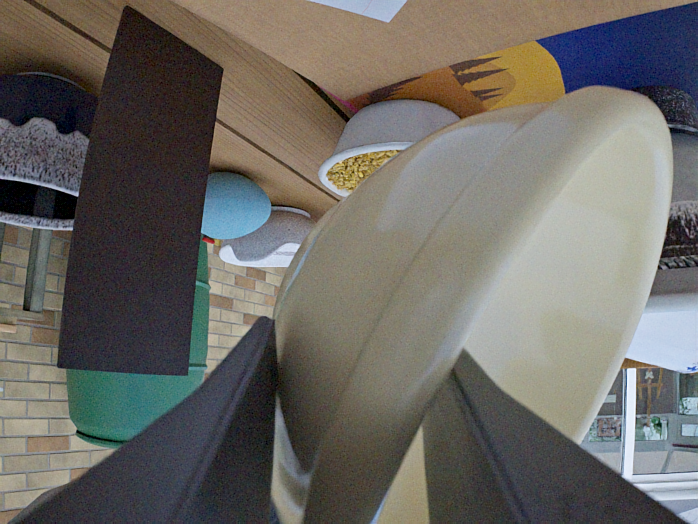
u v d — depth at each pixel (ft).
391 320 0.235
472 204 0.241
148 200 0.766
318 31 0.784
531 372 0.645
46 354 6.193
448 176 0.284
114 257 0.706
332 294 0.292
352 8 0.723
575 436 0.607
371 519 0.233
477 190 0.245
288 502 0.298
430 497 0.271
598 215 0.542
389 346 0.231
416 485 0.572
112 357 0.690
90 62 0.884
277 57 0.861
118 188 0.717
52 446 6.087
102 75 0.934
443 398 0.244
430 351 0.221
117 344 0.700
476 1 0.689
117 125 0.716
